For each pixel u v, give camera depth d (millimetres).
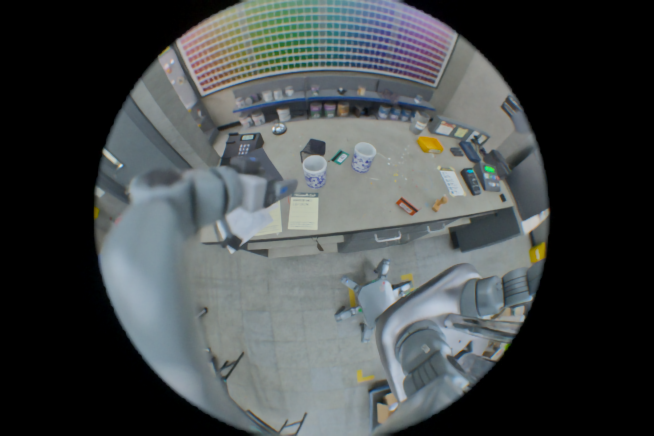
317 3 612
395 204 548
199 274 1265
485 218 916
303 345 1052
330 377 916
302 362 982
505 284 212
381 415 531
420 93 1694
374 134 704
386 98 1676
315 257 1365
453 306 321
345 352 1022
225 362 891
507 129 877
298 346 1047
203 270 1285
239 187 177
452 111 1808
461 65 1027
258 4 505
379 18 750
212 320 1090
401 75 1507
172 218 72
